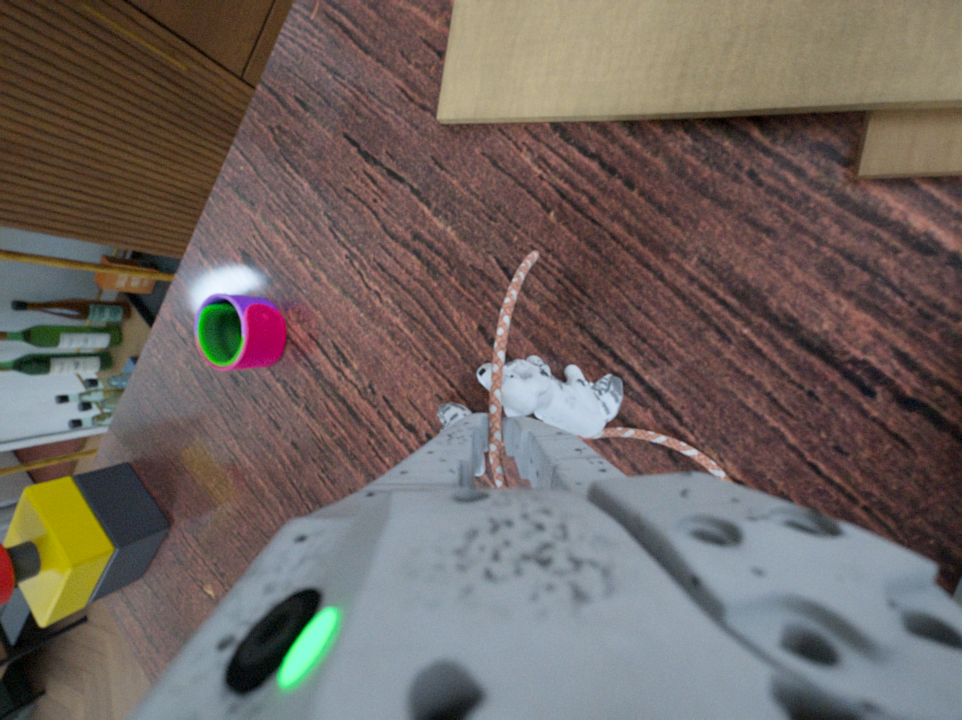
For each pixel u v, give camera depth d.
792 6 0.119
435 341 0.182
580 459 0.076
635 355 0.148
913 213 0.116
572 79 0.147
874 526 0.124
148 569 0.286
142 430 0.279
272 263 0.219
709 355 0.139
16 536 0.246
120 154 0.710
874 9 0.111
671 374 0.144
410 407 0.189
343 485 0.209
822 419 0.127
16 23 0.534
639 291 0.146
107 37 0.601
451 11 0.168
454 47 0.165
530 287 0.162
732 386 0.136
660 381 0.145
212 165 0.835
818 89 0.118
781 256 0.129
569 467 0.073
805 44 0.118
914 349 0.118
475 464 0.099
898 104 0.112
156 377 0.268
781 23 0.120
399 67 0.180
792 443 0.131
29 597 0.243
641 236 0.145
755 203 0.131
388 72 0.182
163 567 0.279
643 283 0.145
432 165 0.177
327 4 0.194
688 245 0.139
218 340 0.219
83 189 0.706
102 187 0.725
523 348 0.165
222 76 0.741
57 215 0.705
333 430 0.209
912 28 0.108
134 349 1.257
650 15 0.136
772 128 0.128
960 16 0.105
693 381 0.141
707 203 0.136
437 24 0.171
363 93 0.189
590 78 0.144
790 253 0.128
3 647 1.692
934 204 0.114
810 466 0.129
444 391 0.181
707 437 0.140
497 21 0.157
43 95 0.595
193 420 0.255
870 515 0.124
